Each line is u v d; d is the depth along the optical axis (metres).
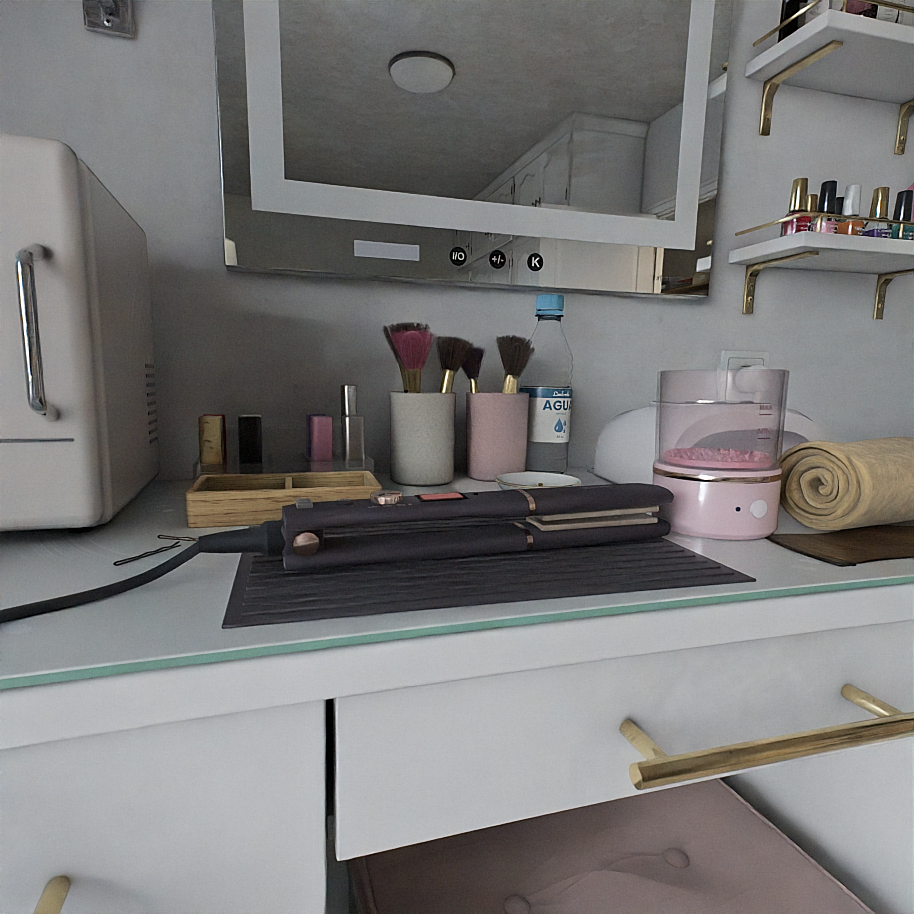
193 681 0.258
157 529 0.458
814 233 0.743
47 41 0.596
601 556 0.395
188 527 0.461
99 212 0.428
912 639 0.401
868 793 0.557
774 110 0.847
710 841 0.571
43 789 0.256
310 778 0.290
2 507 0.385
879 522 0.474
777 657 0.369
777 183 0.865
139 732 0.264
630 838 0.568
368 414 0.735
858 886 0.571
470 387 0.700
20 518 0.388
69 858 0.263
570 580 0.350
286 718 0.282
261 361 0.691
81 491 0.397
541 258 0.743
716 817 0.599
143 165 0.632
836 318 0.929
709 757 0.309
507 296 0.768
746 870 0.536
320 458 0.584
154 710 0.255
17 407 0.380
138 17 0.615
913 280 0.963
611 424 0.710
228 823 0.281
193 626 0.285
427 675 0.290
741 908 0.497
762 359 0.891
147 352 0.579
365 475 0.559
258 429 0.564
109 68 0.613
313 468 0.588
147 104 0.626
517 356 0.655
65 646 0.264
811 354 0.925
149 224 0.640
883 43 0.746
